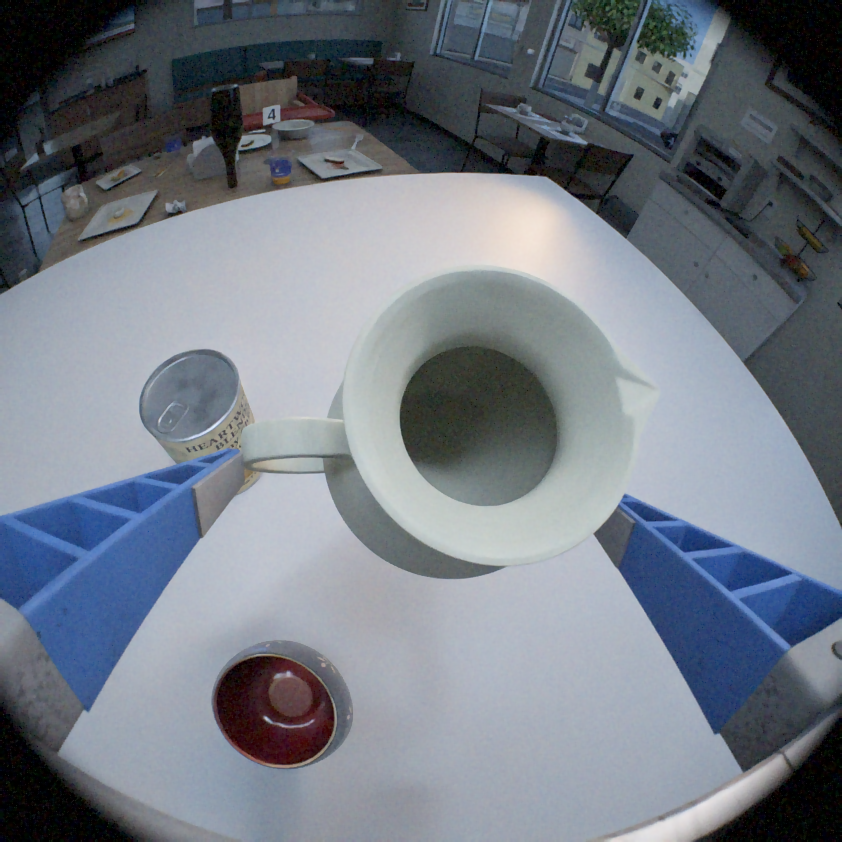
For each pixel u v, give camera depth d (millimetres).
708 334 612
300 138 1137
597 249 678
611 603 317
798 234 1193
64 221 735
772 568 52
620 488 81
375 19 3014
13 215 1950
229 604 265
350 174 980
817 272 1173
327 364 407
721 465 436
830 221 973
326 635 269
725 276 1446
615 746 237
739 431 483
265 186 887
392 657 268
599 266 638
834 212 854
